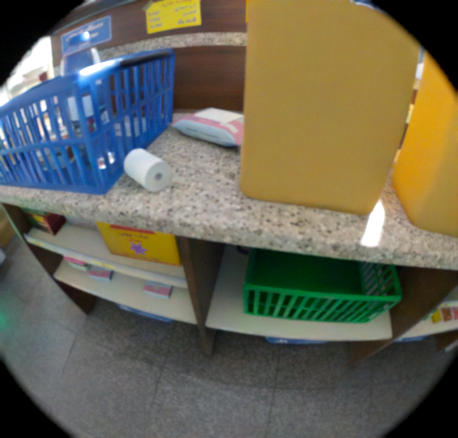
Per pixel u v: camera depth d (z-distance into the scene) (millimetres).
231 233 257
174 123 401
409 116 412
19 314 765
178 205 273
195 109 535
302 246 251
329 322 561
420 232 246
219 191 293
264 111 205
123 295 615
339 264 696
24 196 296
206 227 258
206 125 363
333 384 660
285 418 583
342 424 529
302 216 263
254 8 138
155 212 265
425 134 212
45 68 1309
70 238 508
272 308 597
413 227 253
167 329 837
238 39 389
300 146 221
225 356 769
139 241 426
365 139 197
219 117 373
